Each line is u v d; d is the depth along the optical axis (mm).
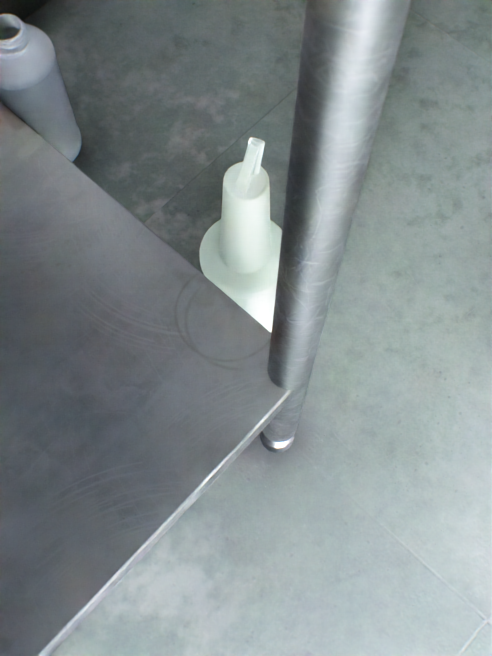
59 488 632
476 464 885
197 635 812
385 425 901
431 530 856
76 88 1084
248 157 661
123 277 706
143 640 809
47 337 683
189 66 1101
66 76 1092
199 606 823
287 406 713
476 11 1146
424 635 814
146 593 827
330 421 902
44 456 642
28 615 594
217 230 806
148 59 1105
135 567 837
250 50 1113
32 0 1119
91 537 617
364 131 338
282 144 1051
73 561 610
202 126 1061
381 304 961
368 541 850
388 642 811
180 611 821
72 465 639
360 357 934
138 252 716
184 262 713
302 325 532
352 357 933
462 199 1021
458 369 929
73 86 1085
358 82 304
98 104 1074
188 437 649
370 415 906
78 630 812
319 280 469
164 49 1112
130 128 1059
